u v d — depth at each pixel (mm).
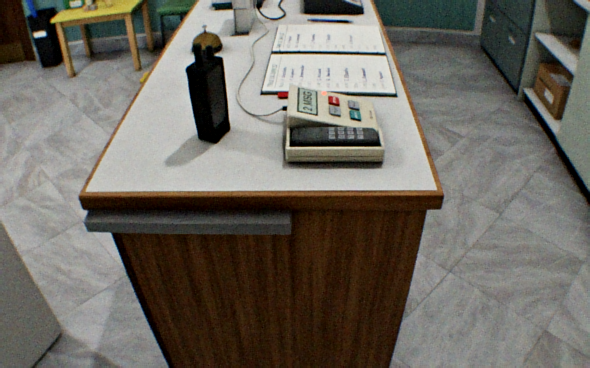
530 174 2296
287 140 841
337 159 835
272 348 1107
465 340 1579
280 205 796
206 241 872
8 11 3370
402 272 921
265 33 1323
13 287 1337
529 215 2061
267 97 1033
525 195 2170
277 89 1039
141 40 3610
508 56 2969
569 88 2408
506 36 2967
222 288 961
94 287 1790
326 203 791
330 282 941
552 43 2438
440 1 3373
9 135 2721
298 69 1116
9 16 3401
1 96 3187
